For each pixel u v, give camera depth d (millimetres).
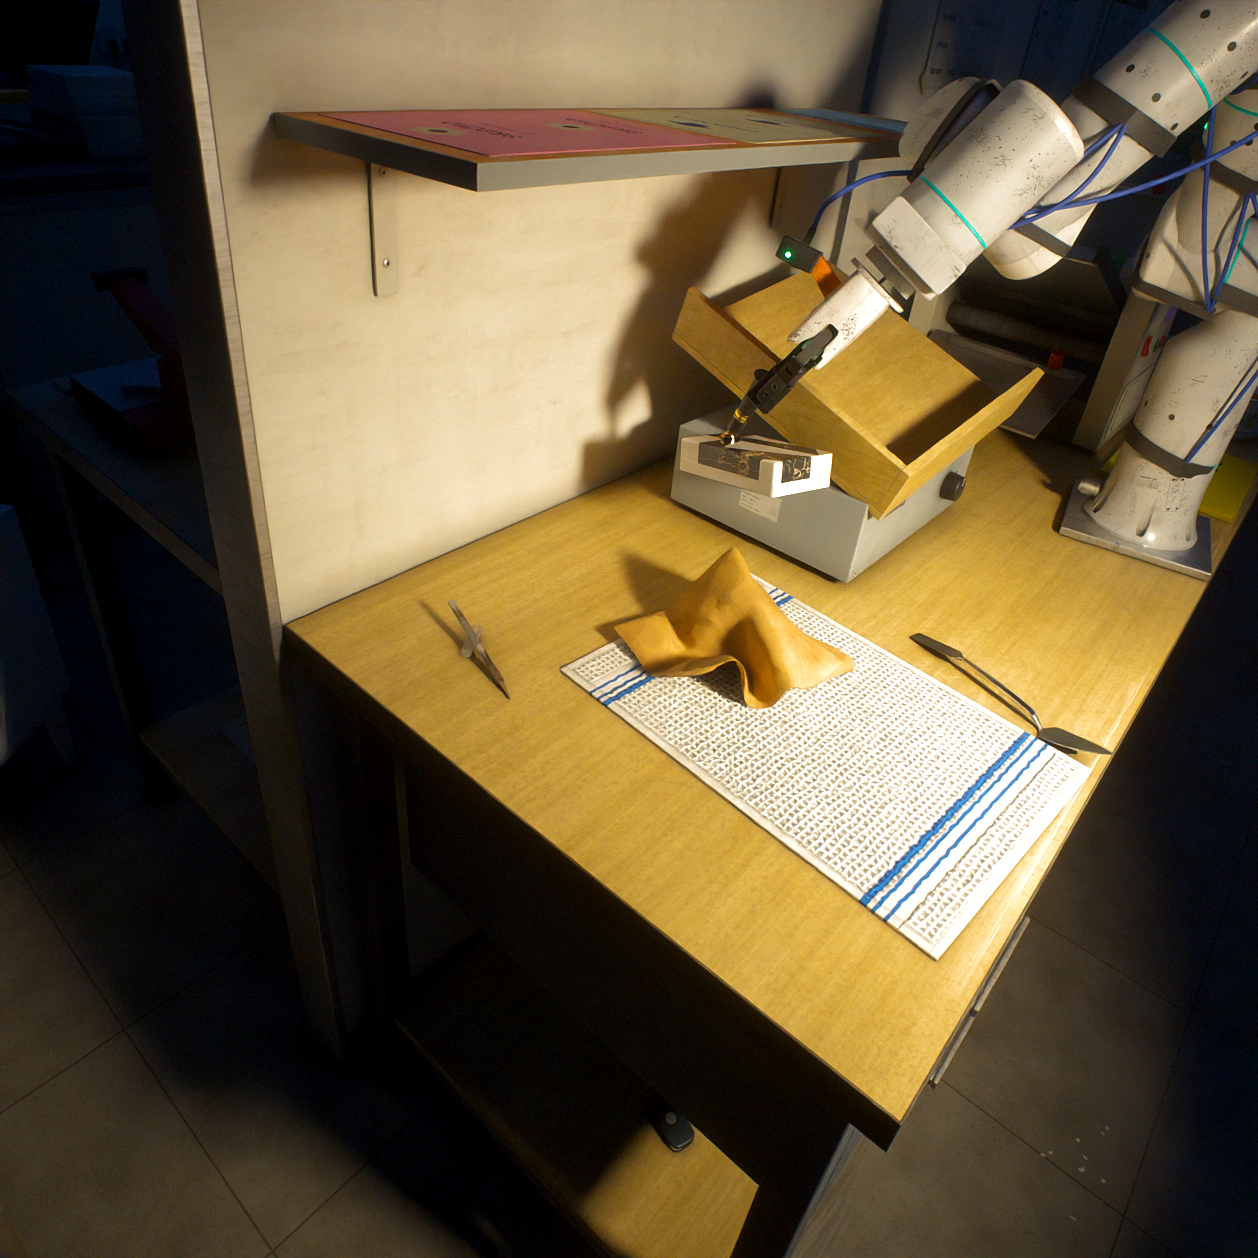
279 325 782
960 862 739
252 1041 1426
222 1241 1193
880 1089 575
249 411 792
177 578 2474
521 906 972
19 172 2103
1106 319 1502
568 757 804
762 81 1150
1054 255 945
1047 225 923
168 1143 1287
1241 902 1859
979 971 656
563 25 874
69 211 2170
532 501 1159
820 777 808
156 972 1507
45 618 1693
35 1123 1290
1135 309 1407
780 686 861
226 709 1776
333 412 865
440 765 800
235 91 669
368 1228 1224
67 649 2179
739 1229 1093
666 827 746
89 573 1500
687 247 1180
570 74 908
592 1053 1265
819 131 961
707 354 1090
